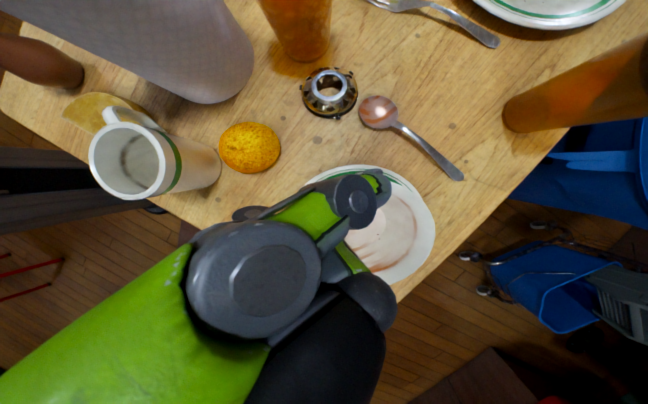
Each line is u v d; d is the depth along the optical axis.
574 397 1.050
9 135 1.026
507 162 0.229
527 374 1.044
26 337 1.447
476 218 0.247
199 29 0.134
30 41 0.176
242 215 0.067
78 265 1.212
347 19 0.203
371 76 0.216
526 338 1.153
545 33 0.193
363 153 0.237
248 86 0.225
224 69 0.183
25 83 0.236
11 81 0.236
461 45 0.202
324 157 0.240
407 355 1.224
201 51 0.149
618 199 0.337
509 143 0.224
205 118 0.236
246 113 0.233
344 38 0.208
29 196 0.411
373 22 0.202
